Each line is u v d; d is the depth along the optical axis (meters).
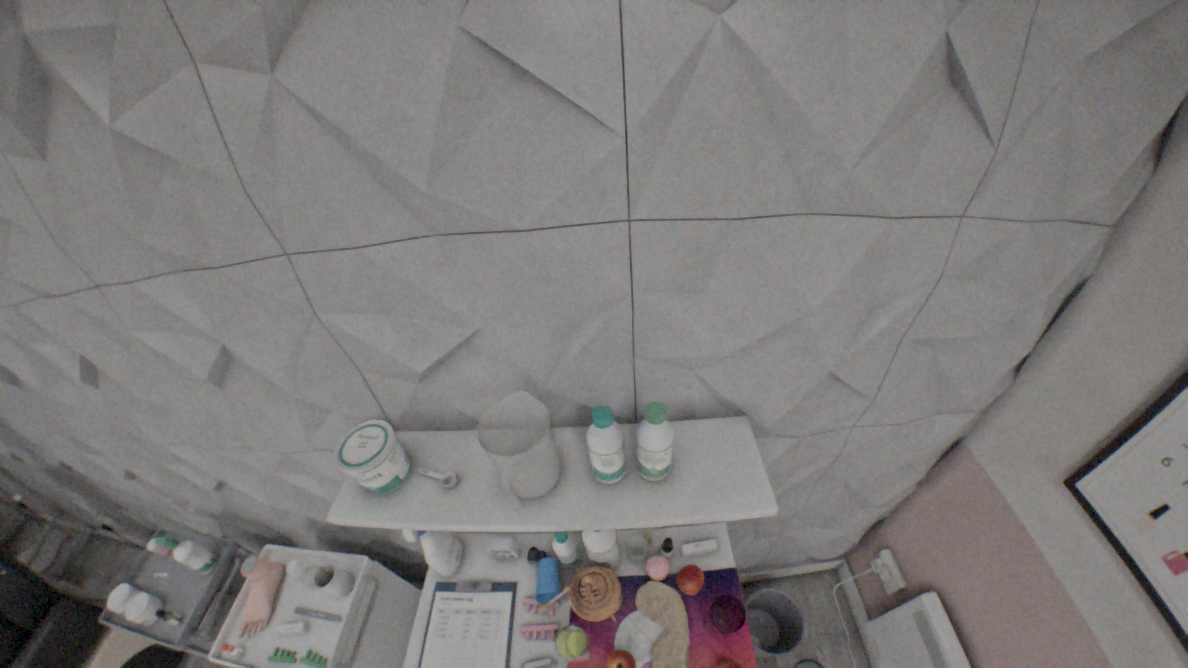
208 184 0.404
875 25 0.325
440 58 0.332
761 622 1.377
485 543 0.961
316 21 0.314
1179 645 0.320
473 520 0.566
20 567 0.694
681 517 0.559
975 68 0.338
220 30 0.291
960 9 0.298
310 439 0.745
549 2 0.319
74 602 0.822
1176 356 0.393
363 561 0.975
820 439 0.824
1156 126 0.343
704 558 0.908
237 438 0.788
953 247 0.510
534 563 0.918
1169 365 0.404
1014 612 0.665
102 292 0.499
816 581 1.497
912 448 0.874
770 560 1.439
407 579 1.478
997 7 0.298
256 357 0.588
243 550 0.994
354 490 0.606
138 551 1.522
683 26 0.346
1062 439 0.606
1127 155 0.378
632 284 0.539
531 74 0.373
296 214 0.449
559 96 0.385
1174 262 0.390
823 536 1.245
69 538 1.496
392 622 1.008
